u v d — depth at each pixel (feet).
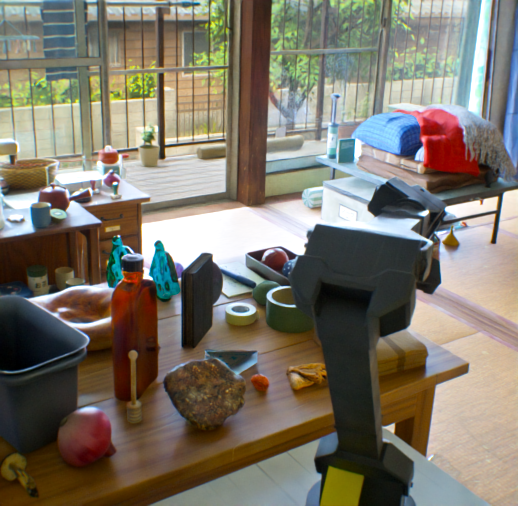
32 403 3.138
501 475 6.909
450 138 11.844
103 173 11.166
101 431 3.105
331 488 2.617
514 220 13.908
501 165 12.173
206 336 4.306
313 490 2.797
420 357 4.050
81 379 3.821
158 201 13.606
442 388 8.290
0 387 3.124
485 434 7.506
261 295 4.669
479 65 16.498
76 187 10.645
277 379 3.896
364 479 2.617
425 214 2.514
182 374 3.540
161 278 4.649
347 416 2.298
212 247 12.012
